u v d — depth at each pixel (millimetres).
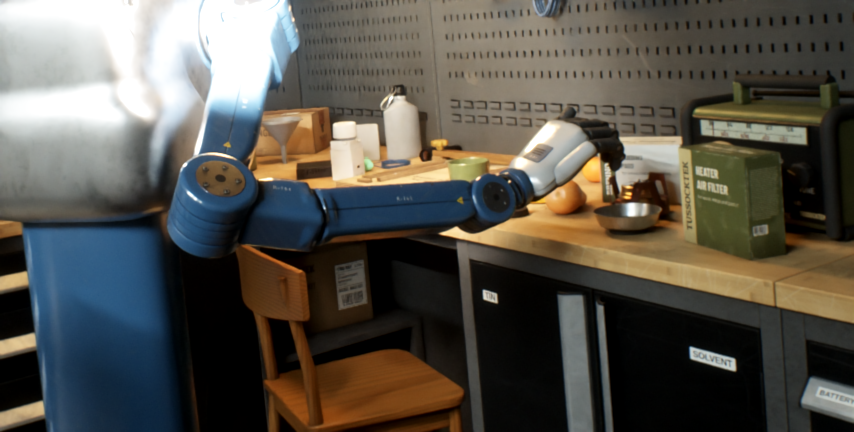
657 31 2114
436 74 2765
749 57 1937
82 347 1705
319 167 2567
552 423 1786
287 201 1407
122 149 1563
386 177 2328
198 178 1377
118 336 1674
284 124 2823
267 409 2763
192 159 1405
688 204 1588
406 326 3043
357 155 2502
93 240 1671
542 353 1785
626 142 1944
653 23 2120
